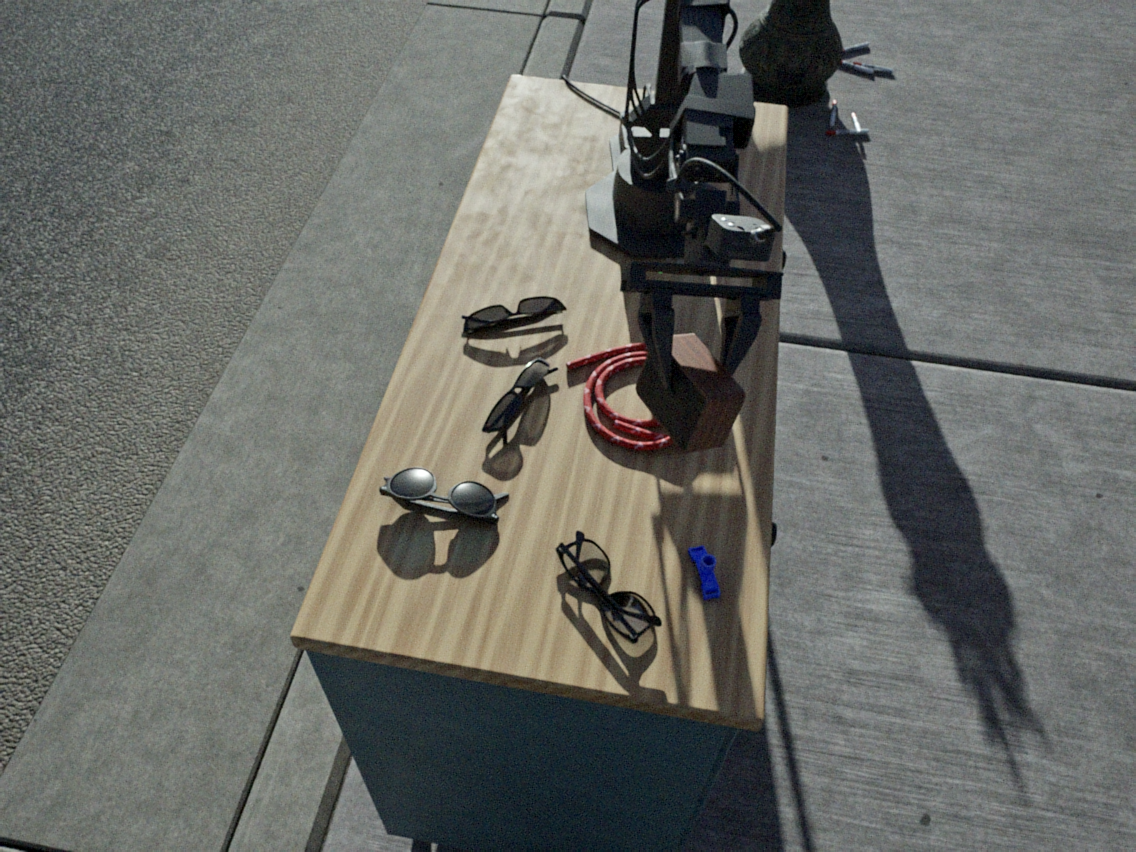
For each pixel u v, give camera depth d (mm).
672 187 837
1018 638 1892
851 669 1843
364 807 1659
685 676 922
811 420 2247
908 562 2000
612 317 1240
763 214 721
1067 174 2897
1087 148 2988
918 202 2794
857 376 2341
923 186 2845
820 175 2870
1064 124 3072
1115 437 2231
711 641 946
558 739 1061
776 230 721
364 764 1264
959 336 2438
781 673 1835
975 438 2221
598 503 1050
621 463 1087
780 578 1970
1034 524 2069
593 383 1155
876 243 2670
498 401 1115
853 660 1855
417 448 1095
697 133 856
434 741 1141
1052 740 1760
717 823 1653
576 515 1040
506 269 1296
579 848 1395
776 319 1244
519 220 1365
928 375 2348
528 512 1041
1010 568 1996
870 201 2793
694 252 853
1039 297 2538
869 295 2531
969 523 2067
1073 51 3371
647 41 3360
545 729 1044
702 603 973
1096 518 2082
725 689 914
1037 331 2455
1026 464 2174
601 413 1134
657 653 937
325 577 984
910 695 1811
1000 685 1827
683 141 875
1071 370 2368
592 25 3425
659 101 1221
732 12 951
